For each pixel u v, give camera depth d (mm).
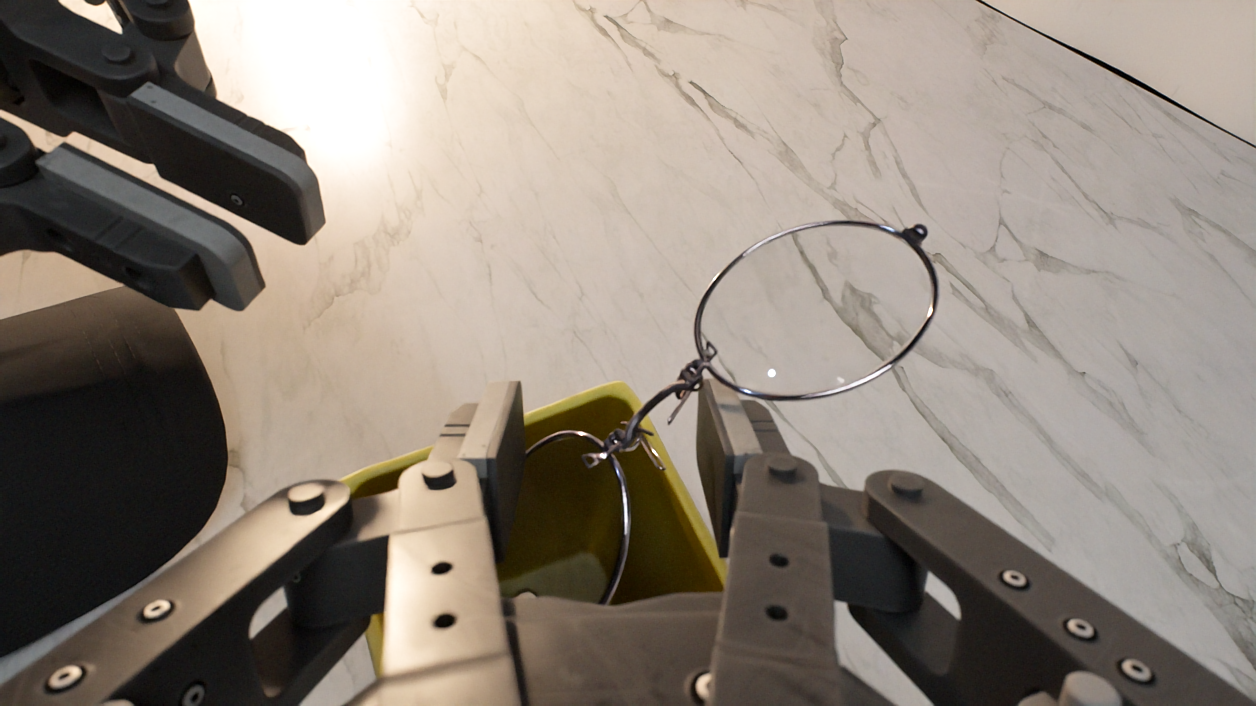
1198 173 453
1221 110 482
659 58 449
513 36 442
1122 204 424
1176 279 392
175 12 147
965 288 367
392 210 347
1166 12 476
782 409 311
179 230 124
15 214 125
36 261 305
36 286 298
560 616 81
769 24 488
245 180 141
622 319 327
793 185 396
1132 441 325
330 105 385
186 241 126
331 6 435
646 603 84
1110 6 494
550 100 411
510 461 133
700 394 150
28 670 72
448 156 374
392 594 75
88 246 126
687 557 190
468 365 303
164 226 124
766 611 74
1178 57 485
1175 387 347
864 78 465
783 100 440
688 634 78
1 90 148
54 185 126
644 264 348
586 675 73
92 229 124
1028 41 520
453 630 71
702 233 366
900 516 99
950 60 492
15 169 122
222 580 85
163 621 78
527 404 296
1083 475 311
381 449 276
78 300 263
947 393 327
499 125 393
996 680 85
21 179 124
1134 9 486
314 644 101
